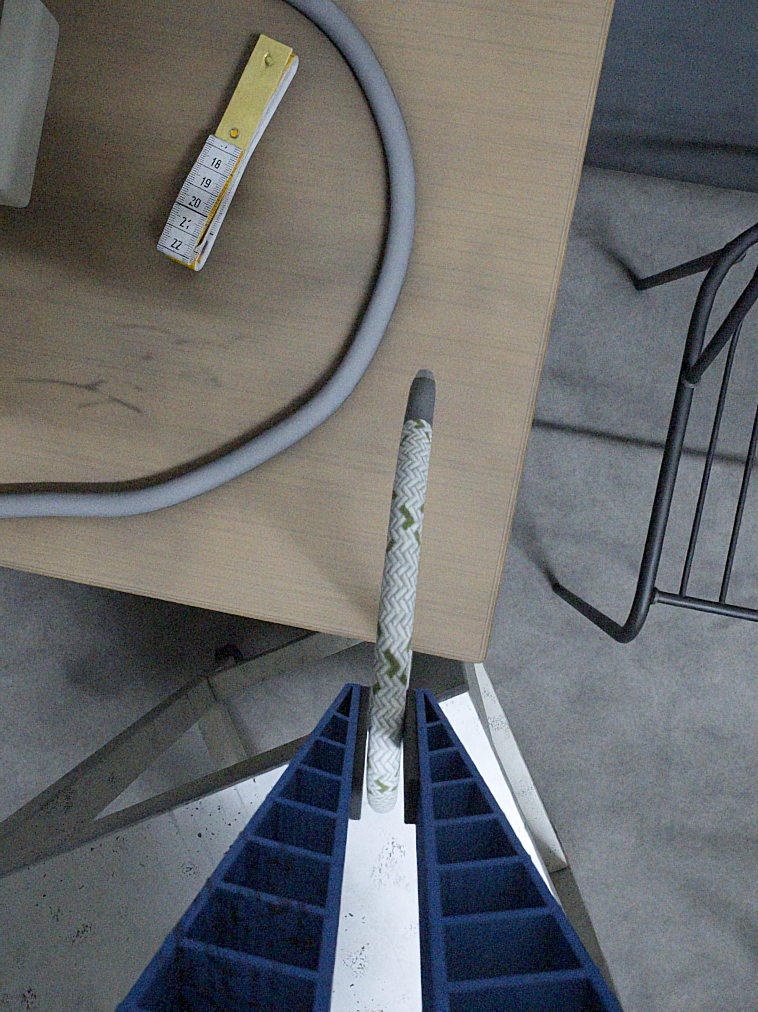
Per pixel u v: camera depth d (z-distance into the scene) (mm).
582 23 348
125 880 428
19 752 1256
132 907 428
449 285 354
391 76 354
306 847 114
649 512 1182
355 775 124
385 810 166
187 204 342
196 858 425
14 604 1252
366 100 355
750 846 1179
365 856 419
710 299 725
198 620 1232
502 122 351
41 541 369
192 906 92
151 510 357
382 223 355
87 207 365
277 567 361
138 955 428
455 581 356
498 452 353
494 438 353
